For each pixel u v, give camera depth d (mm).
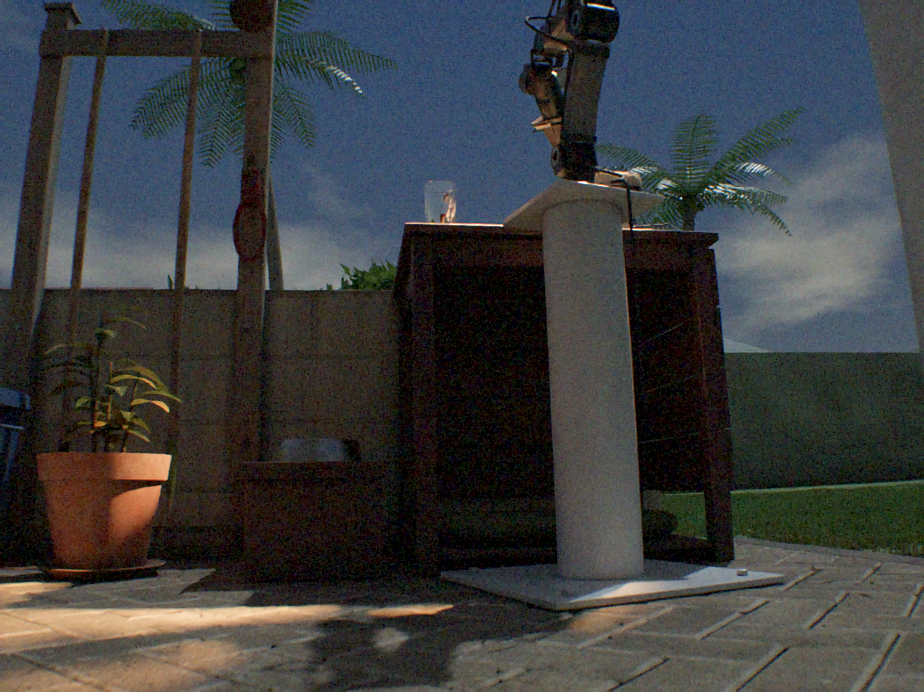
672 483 1882
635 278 1270
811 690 587
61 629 928
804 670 650
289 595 1252
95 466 1436
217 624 971
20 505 1842
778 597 1060
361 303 2127
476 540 1556
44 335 1989
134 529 1492
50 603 1125
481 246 1619
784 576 1191
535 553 1510
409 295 1842
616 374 1307
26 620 983
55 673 693
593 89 1413
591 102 1422
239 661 759
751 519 2773
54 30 2063
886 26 351
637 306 1261
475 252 1614
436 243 1606
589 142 1437
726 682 630
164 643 849
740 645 766
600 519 1254
